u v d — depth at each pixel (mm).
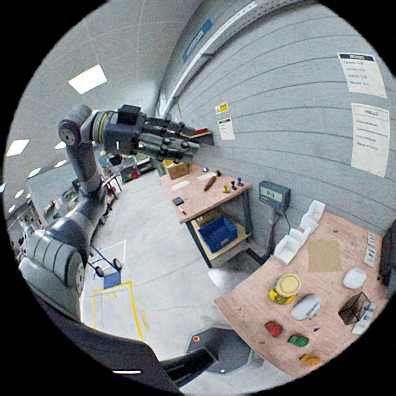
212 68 787
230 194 991
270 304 238
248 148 936
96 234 2070
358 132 222
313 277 253
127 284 1004
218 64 708
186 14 360
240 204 1392
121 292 868
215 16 319
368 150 200
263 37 302
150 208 2813
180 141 204
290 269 328
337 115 287
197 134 1273
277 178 794
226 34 395
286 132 590
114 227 2281
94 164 204
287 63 337
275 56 355
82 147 135
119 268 1175
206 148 1581
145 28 402
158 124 218
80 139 115
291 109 490
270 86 513
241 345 287
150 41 688
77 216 145
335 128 326
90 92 1011
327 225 416
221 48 571
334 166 403
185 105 1587
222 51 587
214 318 663
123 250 1598
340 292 133
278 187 733
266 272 355
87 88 845
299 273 297
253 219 1265
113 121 134
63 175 1551
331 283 189
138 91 2114
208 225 1449
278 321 170
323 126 380
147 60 1114
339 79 175
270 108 600
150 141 175
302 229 469
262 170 898
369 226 230
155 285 1040
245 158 1016
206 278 1101
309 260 321
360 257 175
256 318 207
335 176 412
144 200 3332
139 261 1389
